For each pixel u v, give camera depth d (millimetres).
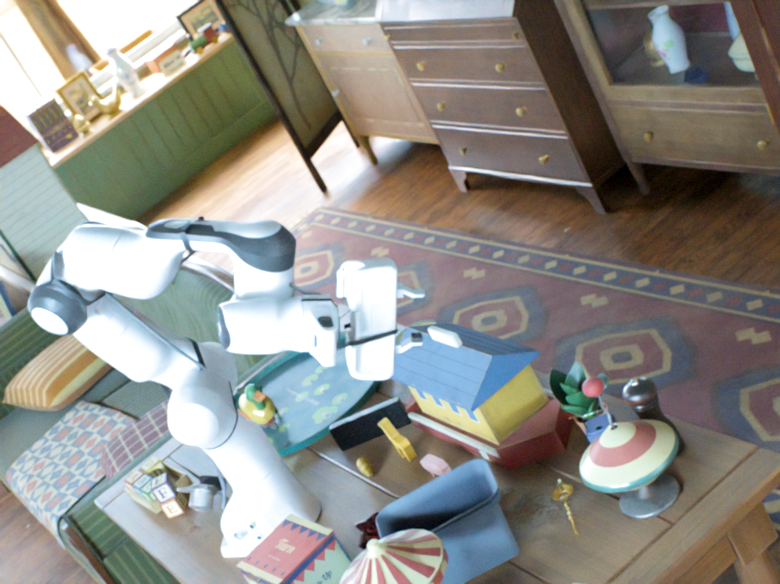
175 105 7567
